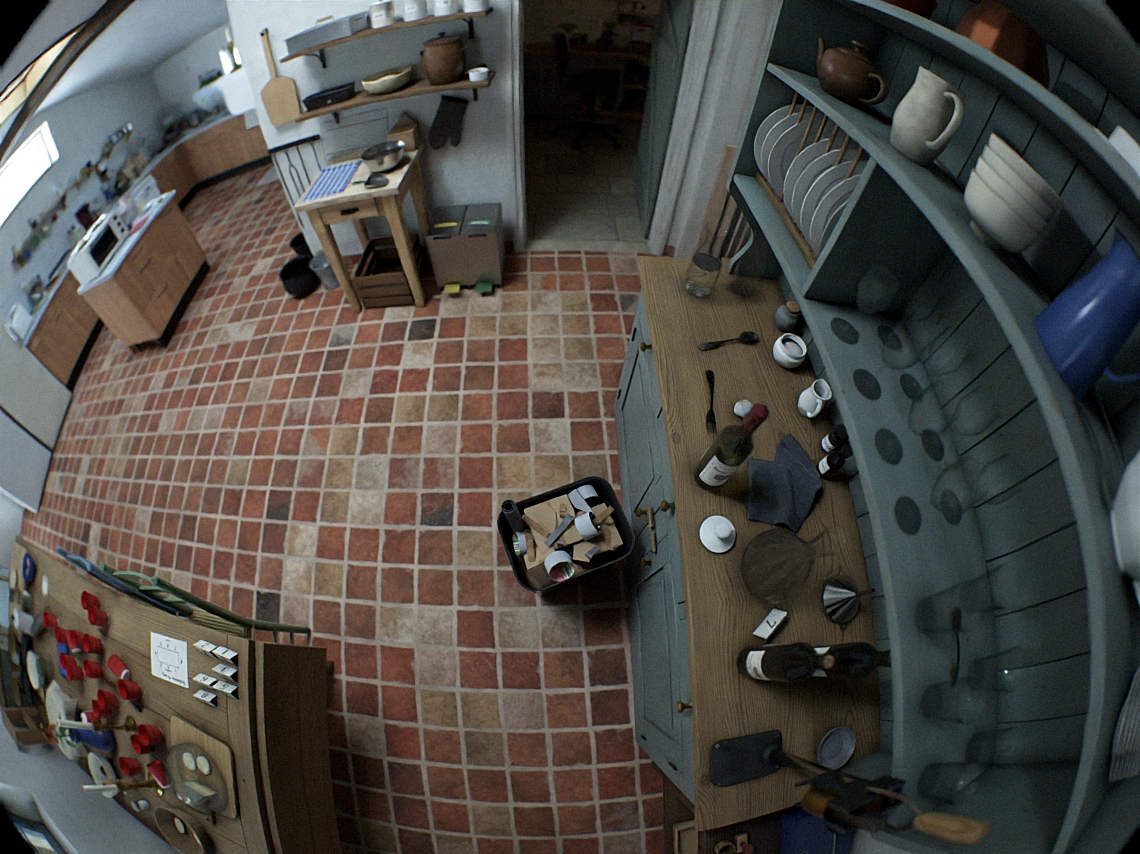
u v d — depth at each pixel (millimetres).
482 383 2137
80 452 1723
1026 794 162
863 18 455
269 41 1017
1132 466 142
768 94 722
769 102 742
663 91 1933
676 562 1022
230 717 718
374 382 2112
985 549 501
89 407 1910
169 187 2800
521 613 1648
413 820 1174
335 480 1853
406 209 2228
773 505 926
